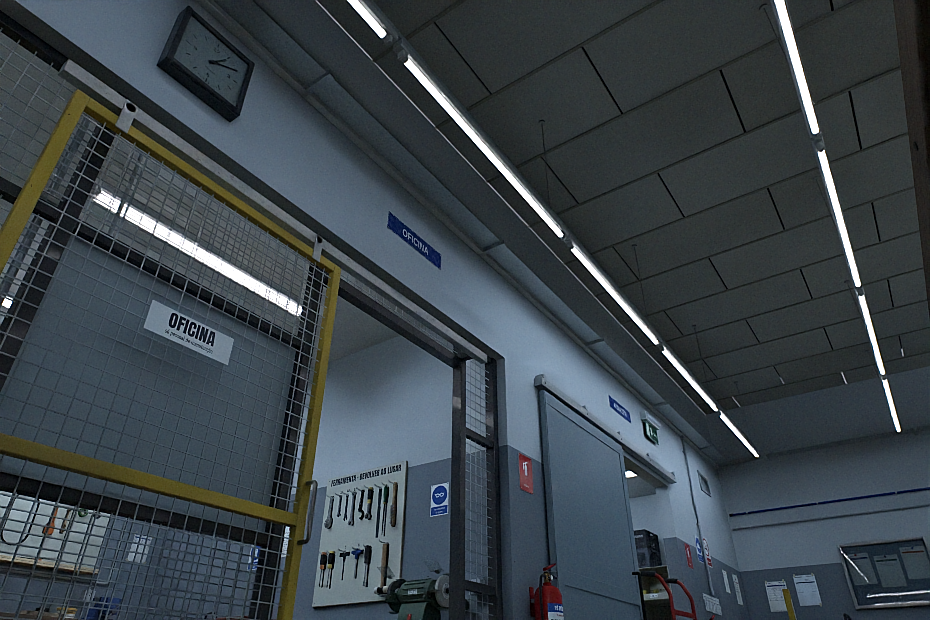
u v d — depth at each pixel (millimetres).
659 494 5723
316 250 2553
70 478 1676
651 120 3906
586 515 3941
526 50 3490
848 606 6251
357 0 2385
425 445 3849
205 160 2212
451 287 3508
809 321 5980
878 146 4082
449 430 3789
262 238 3523
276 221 2452
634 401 5671
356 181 3048
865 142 4053
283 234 2433
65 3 1993
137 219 3301
